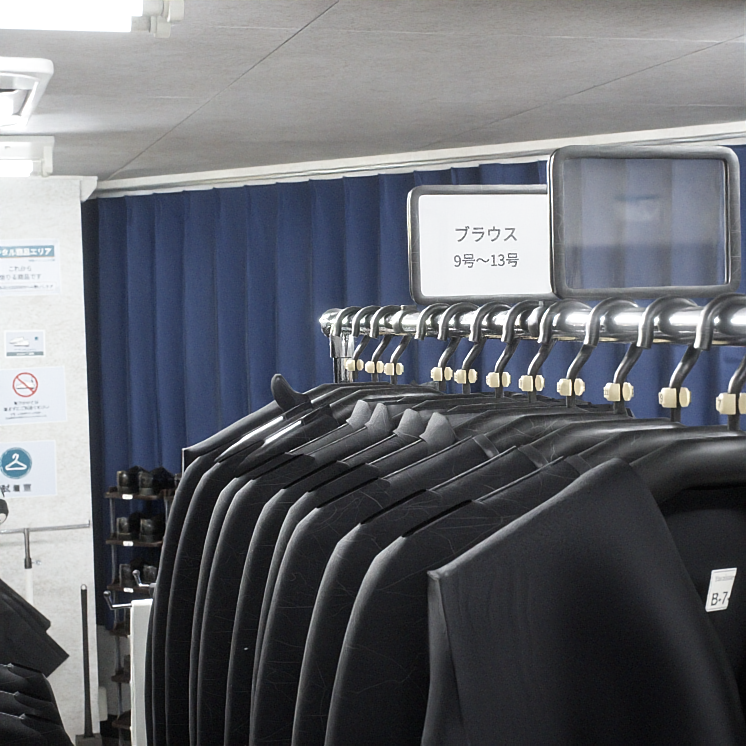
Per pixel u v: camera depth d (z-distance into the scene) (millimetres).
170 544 1614
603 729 902
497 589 866
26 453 5864
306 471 1334
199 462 1619
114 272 6215
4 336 5823
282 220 5724
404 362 5490
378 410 1373
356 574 1002
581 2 2761
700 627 890
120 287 6213
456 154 5243
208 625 1325
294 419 1635
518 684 874
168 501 5754
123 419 6234
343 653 946
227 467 1533
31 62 3164
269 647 1101
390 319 1569
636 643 879
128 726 5837
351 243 5552
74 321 5902
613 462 903
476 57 3339
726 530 948
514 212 1575
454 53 3278
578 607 883
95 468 6345
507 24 2957
